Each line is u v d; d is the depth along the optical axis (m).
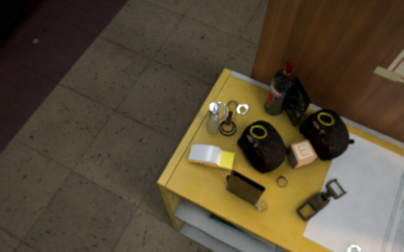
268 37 0.618
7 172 1.312
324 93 0.671
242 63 1.549
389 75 0.552
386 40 0.502
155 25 1.653
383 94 0.595
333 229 0.598
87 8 1.707
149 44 1.599
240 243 0.844
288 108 0.688
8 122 1.413
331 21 0.522
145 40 1.611
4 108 1.444
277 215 0.610
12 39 1.618
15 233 1.207
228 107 0.712
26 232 1.209
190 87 1.490
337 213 0.611
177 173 0.647
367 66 0.561
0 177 1.303
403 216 0.607
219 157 0.641
